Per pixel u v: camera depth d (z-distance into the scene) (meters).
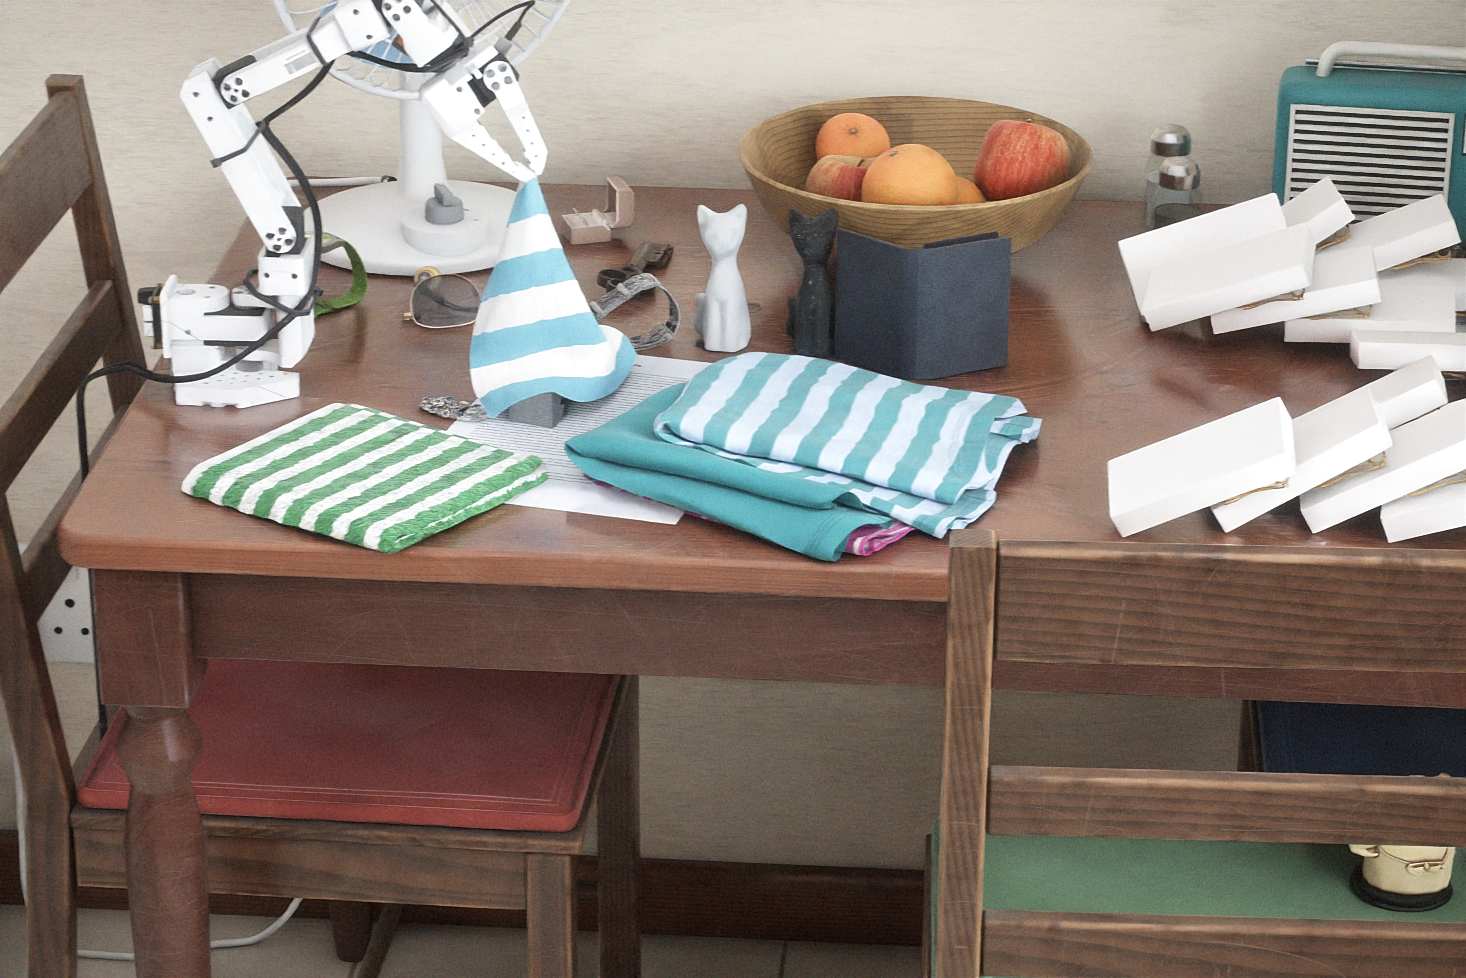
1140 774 2.264
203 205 3.282
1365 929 2.311
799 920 3.504
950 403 2.680
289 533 2.535
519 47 3.023
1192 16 3.137
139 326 3.334
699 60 3.190
